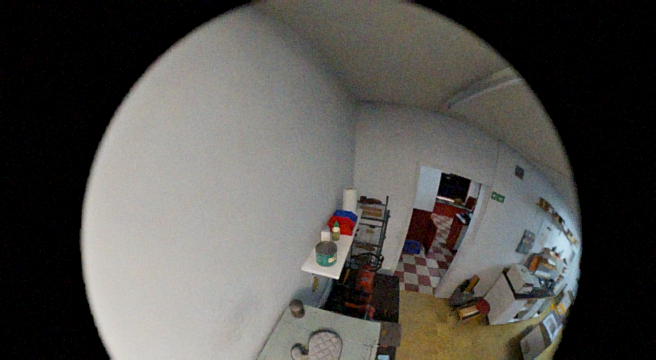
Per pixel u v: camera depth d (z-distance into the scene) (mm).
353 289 1521
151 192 115
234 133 246
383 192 1735
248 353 392
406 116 1166
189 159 170
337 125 867
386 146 1433
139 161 74
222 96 168
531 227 957
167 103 69
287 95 351
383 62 410
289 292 664
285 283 618
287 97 356
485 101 329
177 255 185
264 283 475
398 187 1642
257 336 447
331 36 227
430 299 2306
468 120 817
